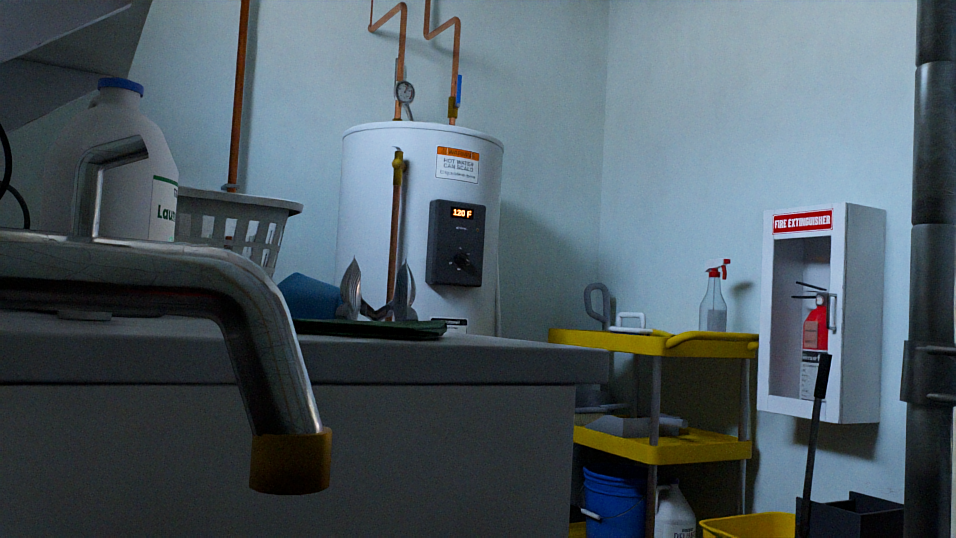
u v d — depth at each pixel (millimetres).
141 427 534
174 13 2393
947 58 460
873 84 2173
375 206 2227
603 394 2913
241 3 2424
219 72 2458
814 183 2319
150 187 906
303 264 2585
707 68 2749
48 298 219
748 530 2195
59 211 870
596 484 2534
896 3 2130
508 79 3014
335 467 604
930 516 446
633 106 3096
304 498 591
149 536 535
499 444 680
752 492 2435
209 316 247
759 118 2524
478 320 2294
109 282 224
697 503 2635
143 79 2344
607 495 2505
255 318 245
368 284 2218
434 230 2166
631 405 2849
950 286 453
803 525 1859
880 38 2164
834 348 2017
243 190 2490
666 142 2909
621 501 2489
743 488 2380
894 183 2095
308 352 594
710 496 2587
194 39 2422
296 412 251
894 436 2042
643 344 2240
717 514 2554
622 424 2437
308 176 2600
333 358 604
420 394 642
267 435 250
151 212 907
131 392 531
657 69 2985
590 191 3210
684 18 2873
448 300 2217
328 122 2639
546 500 705
